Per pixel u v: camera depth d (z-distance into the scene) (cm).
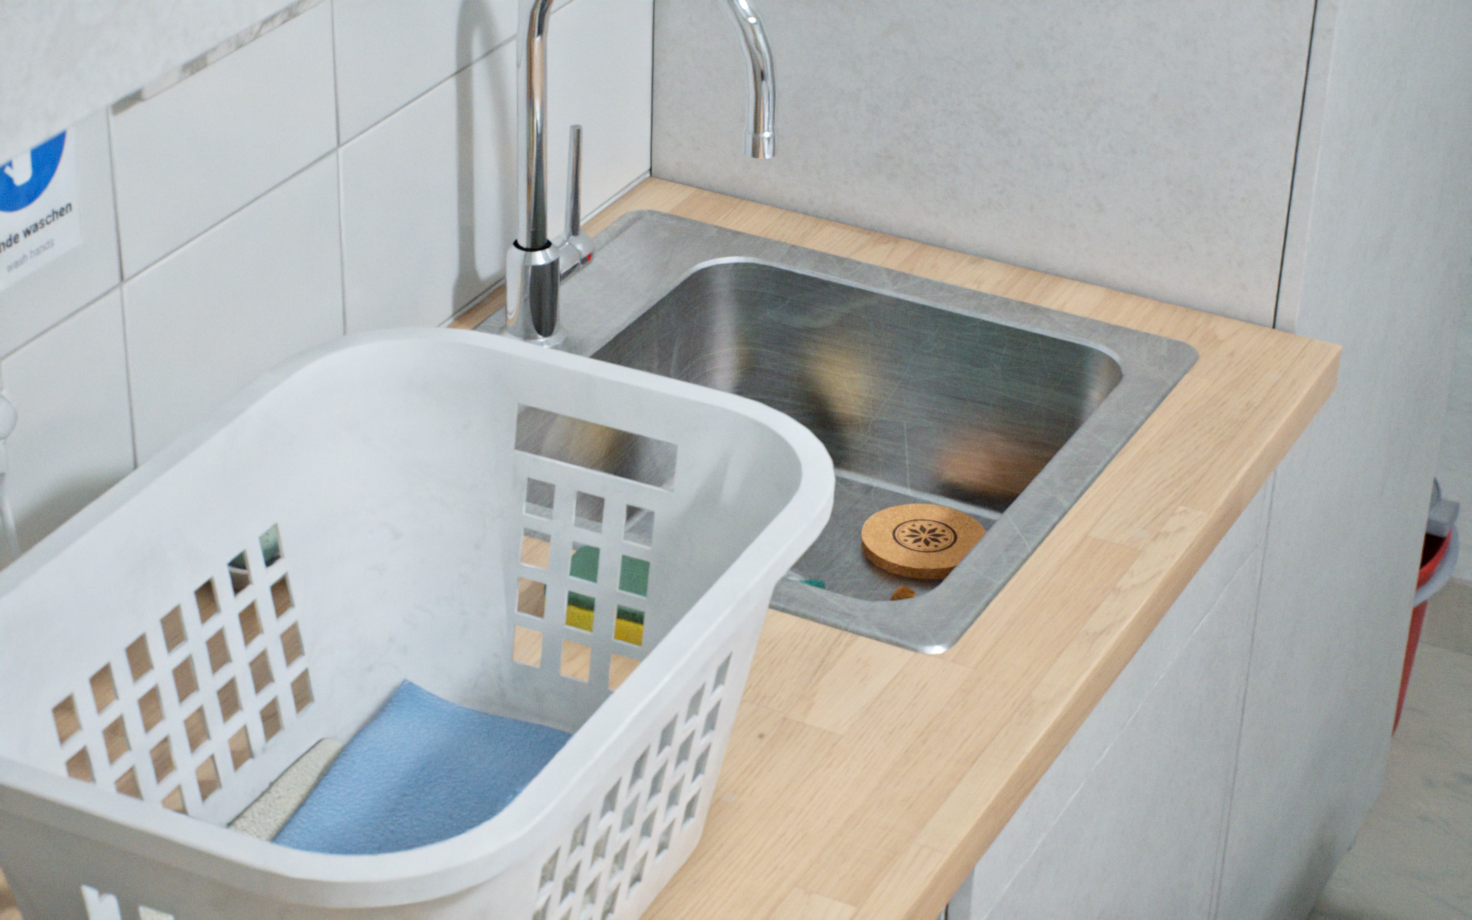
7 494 198.7
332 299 228.3
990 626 208.9
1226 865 275.3
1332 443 270.1
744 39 220.1
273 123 215.3
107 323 203.7
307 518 189.5
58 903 157.7
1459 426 360.8
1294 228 244.0
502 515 193.6
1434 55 267.0
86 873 154.9
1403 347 286.4
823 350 256.3
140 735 176.3
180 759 180.0
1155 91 244.2
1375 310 271.9
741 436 184.6
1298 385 239.8
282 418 186.1
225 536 182.0
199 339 213.9
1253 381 240.2
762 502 183.9
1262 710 272.3
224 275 214.7
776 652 205.4
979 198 255.9
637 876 179.5
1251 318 249.0
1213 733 257.9
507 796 186.5
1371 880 334.4
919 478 256.6
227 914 151.5
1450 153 283.1
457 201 241.2
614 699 157.9
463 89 237.6
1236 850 277.4
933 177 257.0
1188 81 242.5
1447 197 286.8
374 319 234.4
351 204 227.2
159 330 209.3
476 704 198.1
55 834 154.0
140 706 197.9
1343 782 314.3
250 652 185.3
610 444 246.8
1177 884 260.2
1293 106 239.3
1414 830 342.5
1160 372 240.5
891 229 261.2
